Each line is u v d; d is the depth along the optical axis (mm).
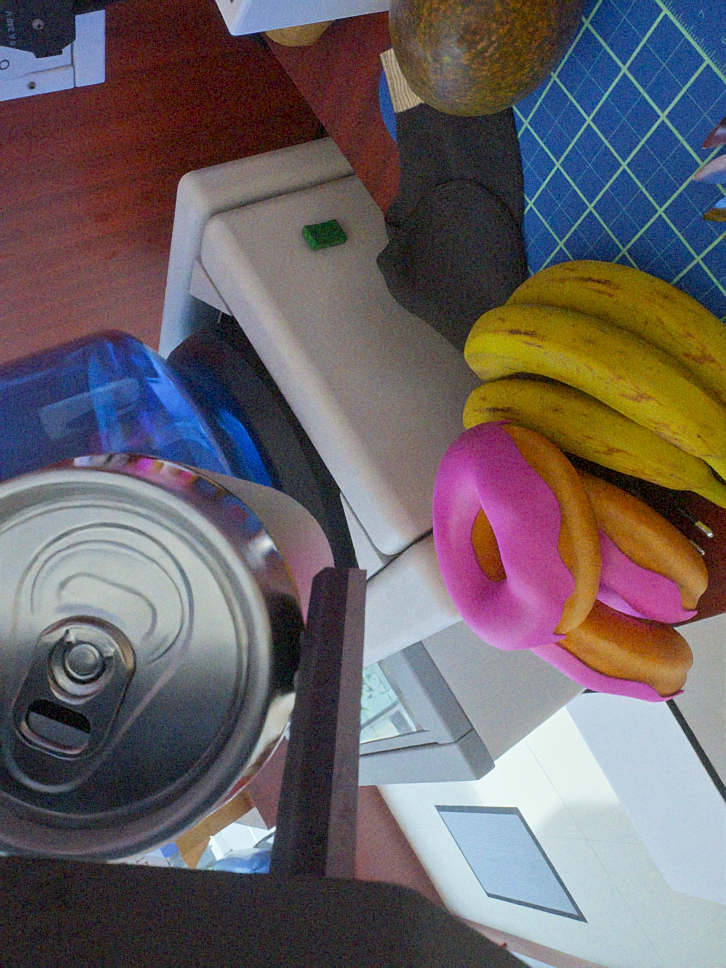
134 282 699
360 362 461
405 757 984
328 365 454
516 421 344
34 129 487
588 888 2559
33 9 350
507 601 323
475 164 379
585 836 2430
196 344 532
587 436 317
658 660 353
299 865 78
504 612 324
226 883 65
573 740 2252
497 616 328
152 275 705
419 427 456
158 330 801
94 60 417
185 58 504
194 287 533
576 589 301
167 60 497
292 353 453
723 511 351
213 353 514
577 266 330
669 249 315
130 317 748
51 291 643
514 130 354
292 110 609
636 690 356
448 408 468
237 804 2061
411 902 65
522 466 305
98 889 64
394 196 452
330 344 460
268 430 485
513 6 253
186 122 556
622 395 290
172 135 560
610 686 353
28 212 548
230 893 64
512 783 2702
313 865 78
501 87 277
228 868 6055
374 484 436
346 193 510
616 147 316
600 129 319
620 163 318
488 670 881
